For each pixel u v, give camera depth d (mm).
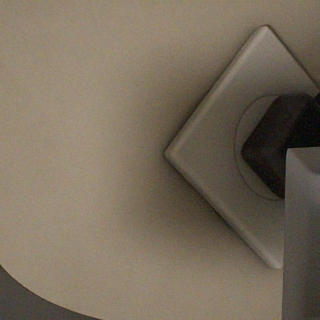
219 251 366
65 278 325
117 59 339
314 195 151
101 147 335
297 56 394
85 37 331
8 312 106
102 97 335
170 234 352
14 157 314
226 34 370
